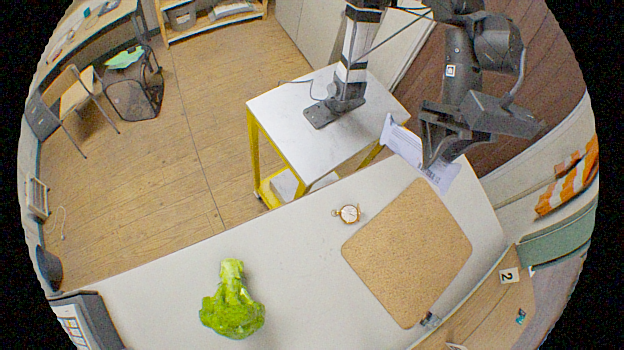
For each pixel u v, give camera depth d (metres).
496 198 1.202
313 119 0.701
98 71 1.719
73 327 0.238
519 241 0.615
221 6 1.932
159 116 1.643
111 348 0.313
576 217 0.346
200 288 0.504
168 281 0.494
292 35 1.993
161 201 1.426
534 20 0.555
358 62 0.542
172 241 1.350
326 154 0.677
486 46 0.200
